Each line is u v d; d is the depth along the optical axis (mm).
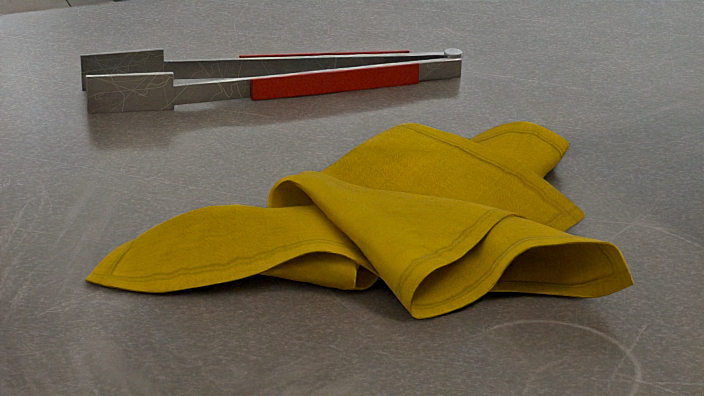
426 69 978
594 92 969
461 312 720
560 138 849
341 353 686
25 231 787
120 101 923
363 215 734
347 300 729
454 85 975
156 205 816
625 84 982
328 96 956
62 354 682
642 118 932
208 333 700
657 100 959
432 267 709
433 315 714
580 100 956
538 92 967
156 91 924
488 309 723
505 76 991
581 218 798
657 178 856
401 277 707
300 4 1111
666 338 702
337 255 729
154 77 920
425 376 670
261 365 676
